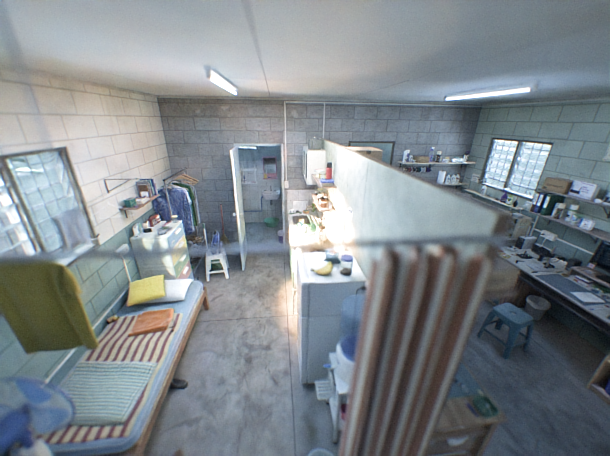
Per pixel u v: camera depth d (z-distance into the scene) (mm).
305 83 2427
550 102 3272
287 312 3371
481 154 4439
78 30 1002
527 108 3590
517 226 3574
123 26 957
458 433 1492
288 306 3479
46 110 1951
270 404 2275
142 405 1807
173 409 2222
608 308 2395
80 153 2283
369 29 964
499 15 815
